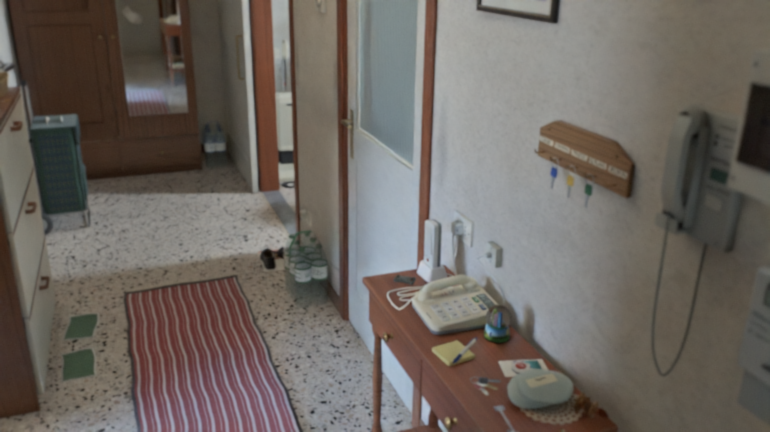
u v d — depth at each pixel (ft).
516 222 5.952
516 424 4.832
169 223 15.286
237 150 18.805
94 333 10.899
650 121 4.301
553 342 5.621
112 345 10.599
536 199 5.616
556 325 5.552
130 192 17.169
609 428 4.808
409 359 6.076
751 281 3.726
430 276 6.861
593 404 4.846
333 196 11.265
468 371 5.431
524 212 5.811
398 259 8.939
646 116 4.329
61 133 14.053
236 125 18.595
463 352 5.579
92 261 13.400
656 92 4.225
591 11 4.708
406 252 8.643
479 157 6.443
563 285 5.395
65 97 17.019
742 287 3.786
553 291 5.536
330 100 10.799
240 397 9.386
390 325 6.448
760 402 3.475
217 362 10.169
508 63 5.780
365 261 10.256
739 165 3.411
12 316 8.547
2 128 8.420
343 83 10.024
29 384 8.912
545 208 5.508
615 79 4.560
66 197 14.503
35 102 16.821
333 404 9.301
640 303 4.580
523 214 5.830
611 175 4.635
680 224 4.052
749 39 3.565
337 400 9.385
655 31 4.175
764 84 3.227
